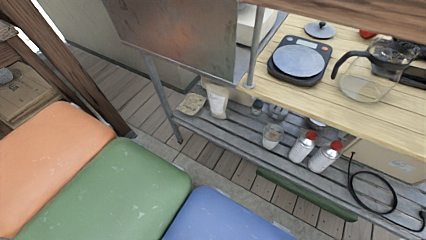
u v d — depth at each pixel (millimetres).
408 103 449
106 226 475
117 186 532
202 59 493
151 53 589
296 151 767
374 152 732
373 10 168
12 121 750
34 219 496
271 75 515
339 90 478
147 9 462
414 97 459
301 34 626
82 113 703
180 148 1217
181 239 457
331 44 590
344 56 405
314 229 951
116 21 563
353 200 739
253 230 465
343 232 940
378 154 729
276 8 207
